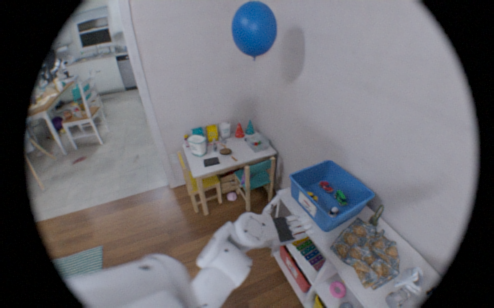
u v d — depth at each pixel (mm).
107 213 1740
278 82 1447
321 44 982
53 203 1792
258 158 1624
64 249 1396
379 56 727
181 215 1749
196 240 1553
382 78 744
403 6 573
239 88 1770
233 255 404
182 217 1732
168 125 1670
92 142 2769
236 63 1637
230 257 398
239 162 1566
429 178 665
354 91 885
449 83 525
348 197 982
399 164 770
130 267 170
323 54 991
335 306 850
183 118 1696
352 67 858
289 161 1596
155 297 146
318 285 936
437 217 656
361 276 674
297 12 1064
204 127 1828
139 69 1341
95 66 4080
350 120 952
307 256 1043
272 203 623
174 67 1449
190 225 1666
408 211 772
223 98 1756
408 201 764
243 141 1820
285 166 1679
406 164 741
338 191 976
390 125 767
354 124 936
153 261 187
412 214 757
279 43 1305
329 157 1159
